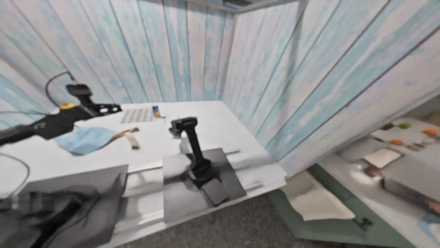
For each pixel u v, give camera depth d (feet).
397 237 1.621
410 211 1.768
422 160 2.785
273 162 2.757
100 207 1.639
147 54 3.263
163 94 4.288
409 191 1.988
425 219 1.694
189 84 4.295
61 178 1.885
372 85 1.262
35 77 2.943
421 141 3.510
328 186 2.324
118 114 3.616
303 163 2.151
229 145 3.054
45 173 2.014
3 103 2.431
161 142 2.879
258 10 2.500
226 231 3.299
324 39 1.568
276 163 2.742
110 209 1.634
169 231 3.170
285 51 2.101
